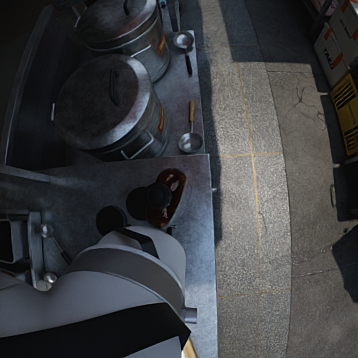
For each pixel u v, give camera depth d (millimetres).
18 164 610
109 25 577
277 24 1433
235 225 1242
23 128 633
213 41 1451
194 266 423
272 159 1277
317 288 1120
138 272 89
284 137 1290
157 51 755
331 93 1270
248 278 1185
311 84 1325
